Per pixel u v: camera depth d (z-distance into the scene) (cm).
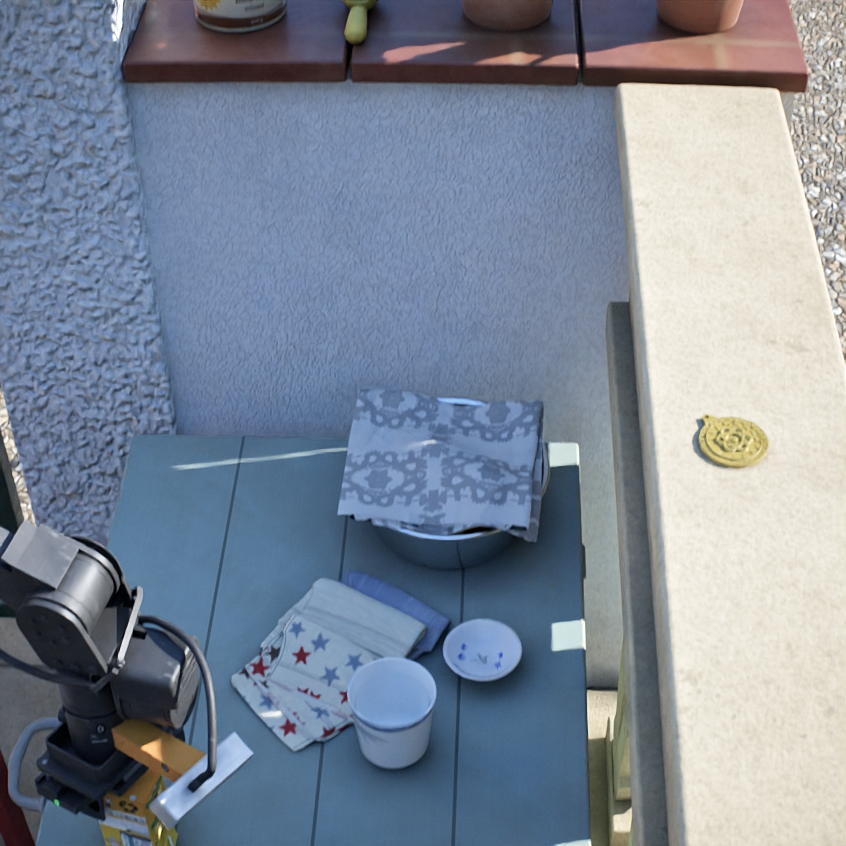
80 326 176.9
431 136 159.4
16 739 213.4
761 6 159.6
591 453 188.4
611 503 193.9
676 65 150.7
